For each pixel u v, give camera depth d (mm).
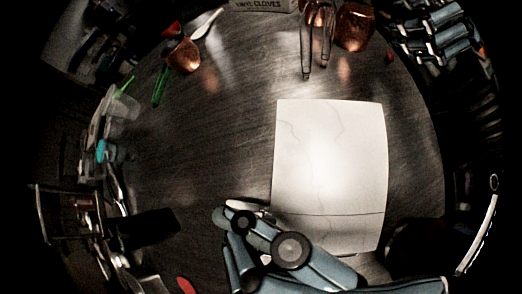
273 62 270
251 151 241
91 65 961
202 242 227
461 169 346
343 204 169
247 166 237
